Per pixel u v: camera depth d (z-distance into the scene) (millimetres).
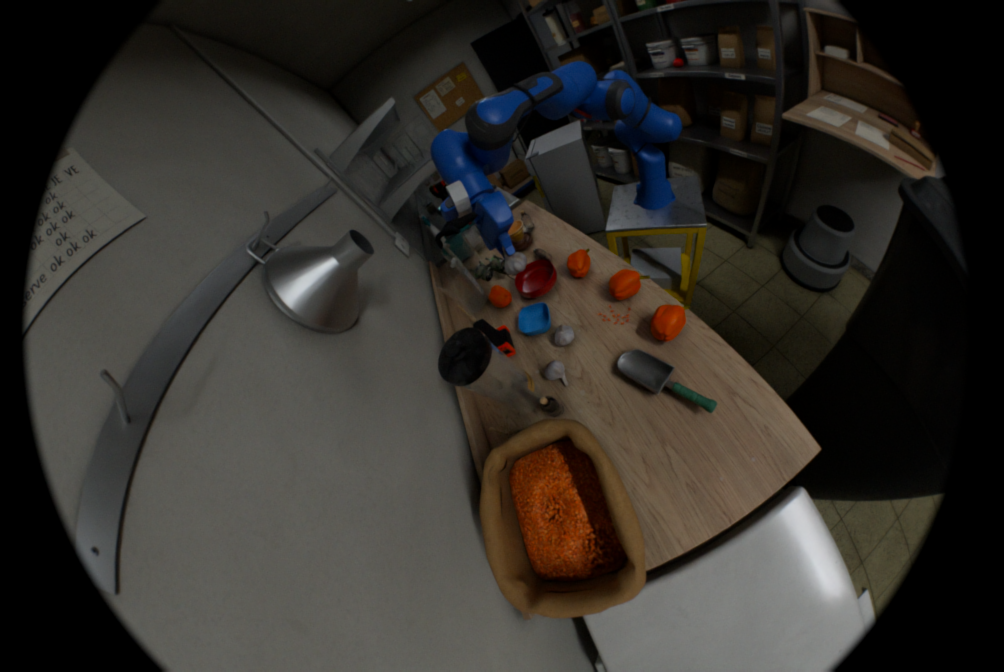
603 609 164
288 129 597
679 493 328
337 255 348
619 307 581
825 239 607
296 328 321
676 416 396
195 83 199
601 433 460
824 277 689
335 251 347
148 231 131
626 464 404
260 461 180
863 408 240
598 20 888
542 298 741
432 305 928
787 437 257
